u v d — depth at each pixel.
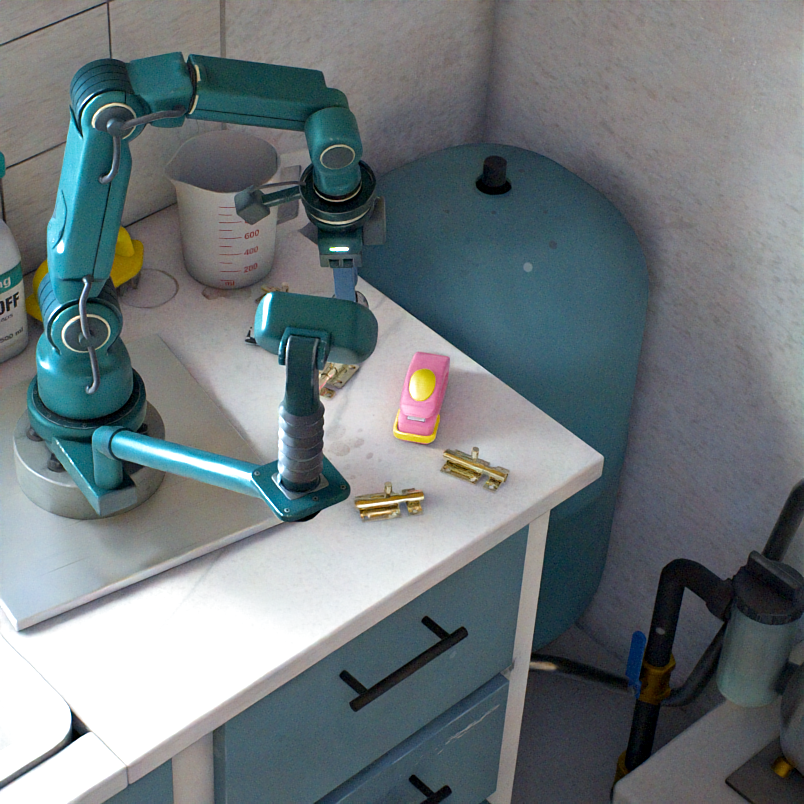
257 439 2.134
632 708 3.028
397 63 2.579
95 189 1.808
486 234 2.381
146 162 2.348
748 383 2.605
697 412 2.705
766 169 2.418
